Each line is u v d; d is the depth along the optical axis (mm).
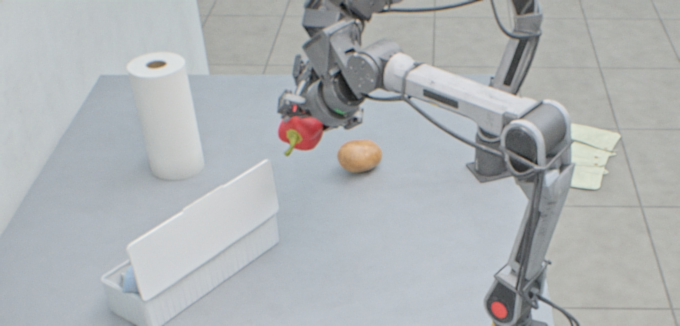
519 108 1175
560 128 1181
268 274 1622
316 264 1646
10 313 1532
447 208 1791
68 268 1630
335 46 1298
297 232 1723
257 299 1567
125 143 1978
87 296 1569
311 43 1313
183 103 1776
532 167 1161
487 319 1531
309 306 1553
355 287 1595
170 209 1780
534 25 1669
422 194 1830
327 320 1525
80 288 1586
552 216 1232
